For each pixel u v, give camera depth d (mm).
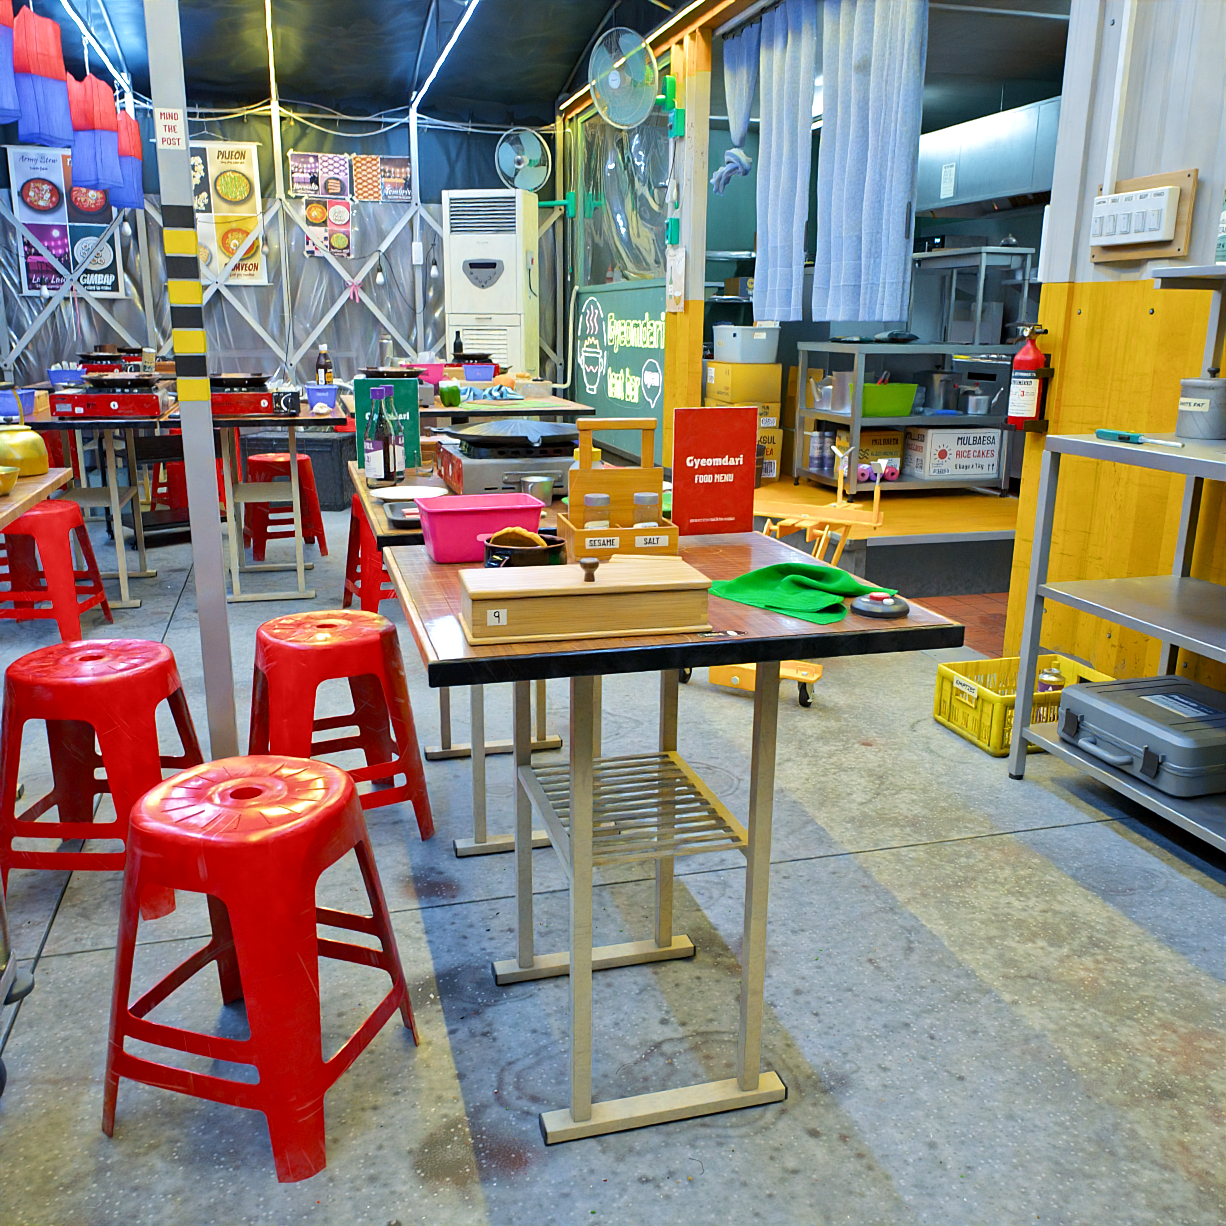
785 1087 1601
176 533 5801
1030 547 3324
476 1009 1818
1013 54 6169
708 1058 1703
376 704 2603
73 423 3868
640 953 1937
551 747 2919
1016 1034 1767
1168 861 2343
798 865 2311
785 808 2582
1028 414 3187
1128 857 2359
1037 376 3155
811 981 1904
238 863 1397
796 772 2789
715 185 5752
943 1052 1722
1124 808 2599
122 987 1480
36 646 3794
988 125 6966
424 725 3089
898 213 4132
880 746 2966
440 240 9759
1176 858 2357
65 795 2352
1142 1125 1568
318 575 4882
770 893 2197
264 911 1410
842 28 4470
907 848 2390
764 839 1491
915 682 3499
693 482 1819
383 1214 1400
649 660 1250
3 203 7851
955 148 7320
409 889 2199
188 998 1841
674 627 1296
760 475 5759
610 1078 1656
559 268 8645
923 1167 1486
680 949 1957
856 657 3755
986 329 8177
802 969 1939
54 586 3756
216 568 2470
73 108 5976
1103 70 2939
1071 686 2610
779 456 5958
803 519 3600
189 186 2266
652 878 2257
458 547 1650
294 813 1473
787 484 5918
